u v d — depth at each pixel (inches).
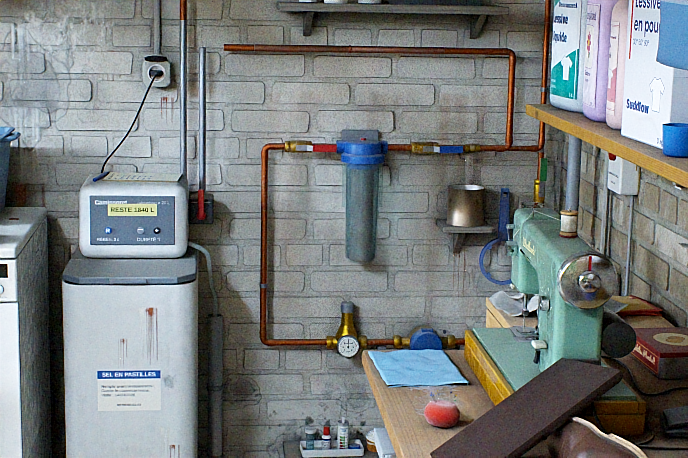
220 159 145.09
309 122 145.22
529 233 91.85
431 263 149.15
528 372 89.69
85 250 133.88
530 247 91.26
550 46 145.92
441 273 149.50
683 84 74.06
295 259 147.69
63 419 148.66
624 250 124.84
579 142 132.19
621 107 83.95
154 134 143.96
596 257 82.45
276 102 144.37
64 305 128.13
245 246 146.96
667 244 112.70
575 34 94.49
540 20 145.32
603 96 88.50
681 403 92.31
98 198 132.69
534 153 147.97
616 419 84.71
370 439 148.15
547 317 86.50
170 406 129.88
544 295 86.28
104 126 143.18
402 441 83.65
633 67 79.68
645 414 89.81
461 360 101.61
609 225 130.00
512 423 79.34
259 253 147.24
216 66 143.09
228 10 142.29
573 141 132.14
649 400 92.83
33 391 130.51
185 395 130.12
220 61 143.18
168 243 134.13
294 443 150.44
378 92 145.15
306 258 147.79
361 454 146.76
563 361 84.07
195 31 142.38
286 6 135.96
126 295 127.47
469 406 90.74
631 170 119.91
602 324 85.15
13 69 141.27
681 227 109.32
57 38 141.10
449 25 144.67
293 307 148.64
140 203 133.16
